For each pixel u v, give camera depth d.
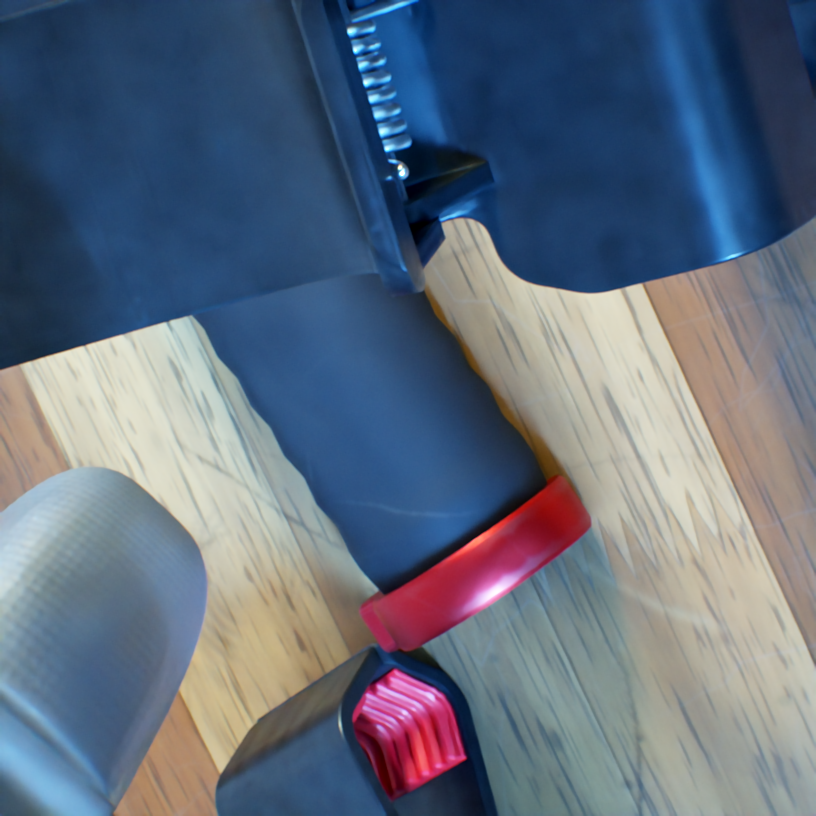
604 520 0.372
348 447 0.355
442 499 0.353
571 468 0.372
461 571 0.351
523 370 0.370
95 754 0.198
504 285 0.367
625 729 0.385
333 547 0.404
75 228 0.254
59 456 0.432
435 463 0.353
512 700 0.395
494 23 0.255
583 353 0.363
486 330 0.372
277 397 0.358
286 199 0.249
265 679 0.424
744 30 0.256
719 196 0.255
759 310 0.345
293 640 0.417
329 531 0.404
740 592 0.364
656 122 0.253
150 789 0.450
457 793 0.396
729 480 0.357
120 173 0.252
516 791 0.402
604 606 0.378
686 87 0.252
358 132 0.212
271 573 0.414
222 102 0.248
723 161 0.254
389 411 0.353
